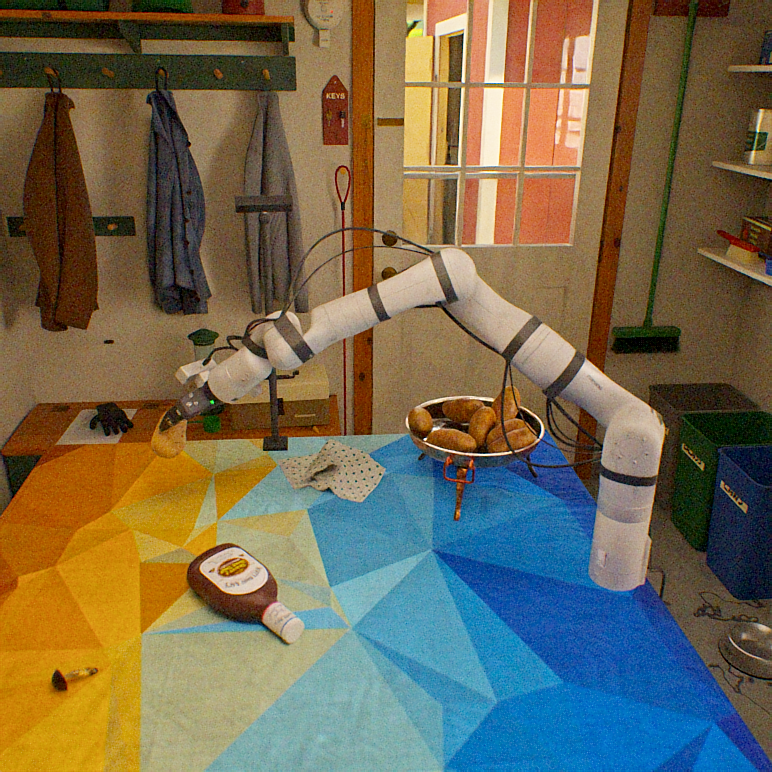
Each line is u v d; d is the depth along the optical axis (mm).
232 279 2878
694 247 3020
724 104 2819
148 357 2961
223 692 1126
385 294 1299
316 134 2711
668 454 3037
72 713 1086
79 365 2945
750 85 2802
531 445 1553
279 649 1211
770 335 2970
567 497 1659
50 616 1278
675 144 2789
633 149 2847
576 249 2973
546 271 2995
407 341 3054
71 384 2970
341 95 2657
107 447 1853
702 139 2860
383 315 1309
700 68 2761
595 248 2979
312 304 2947
